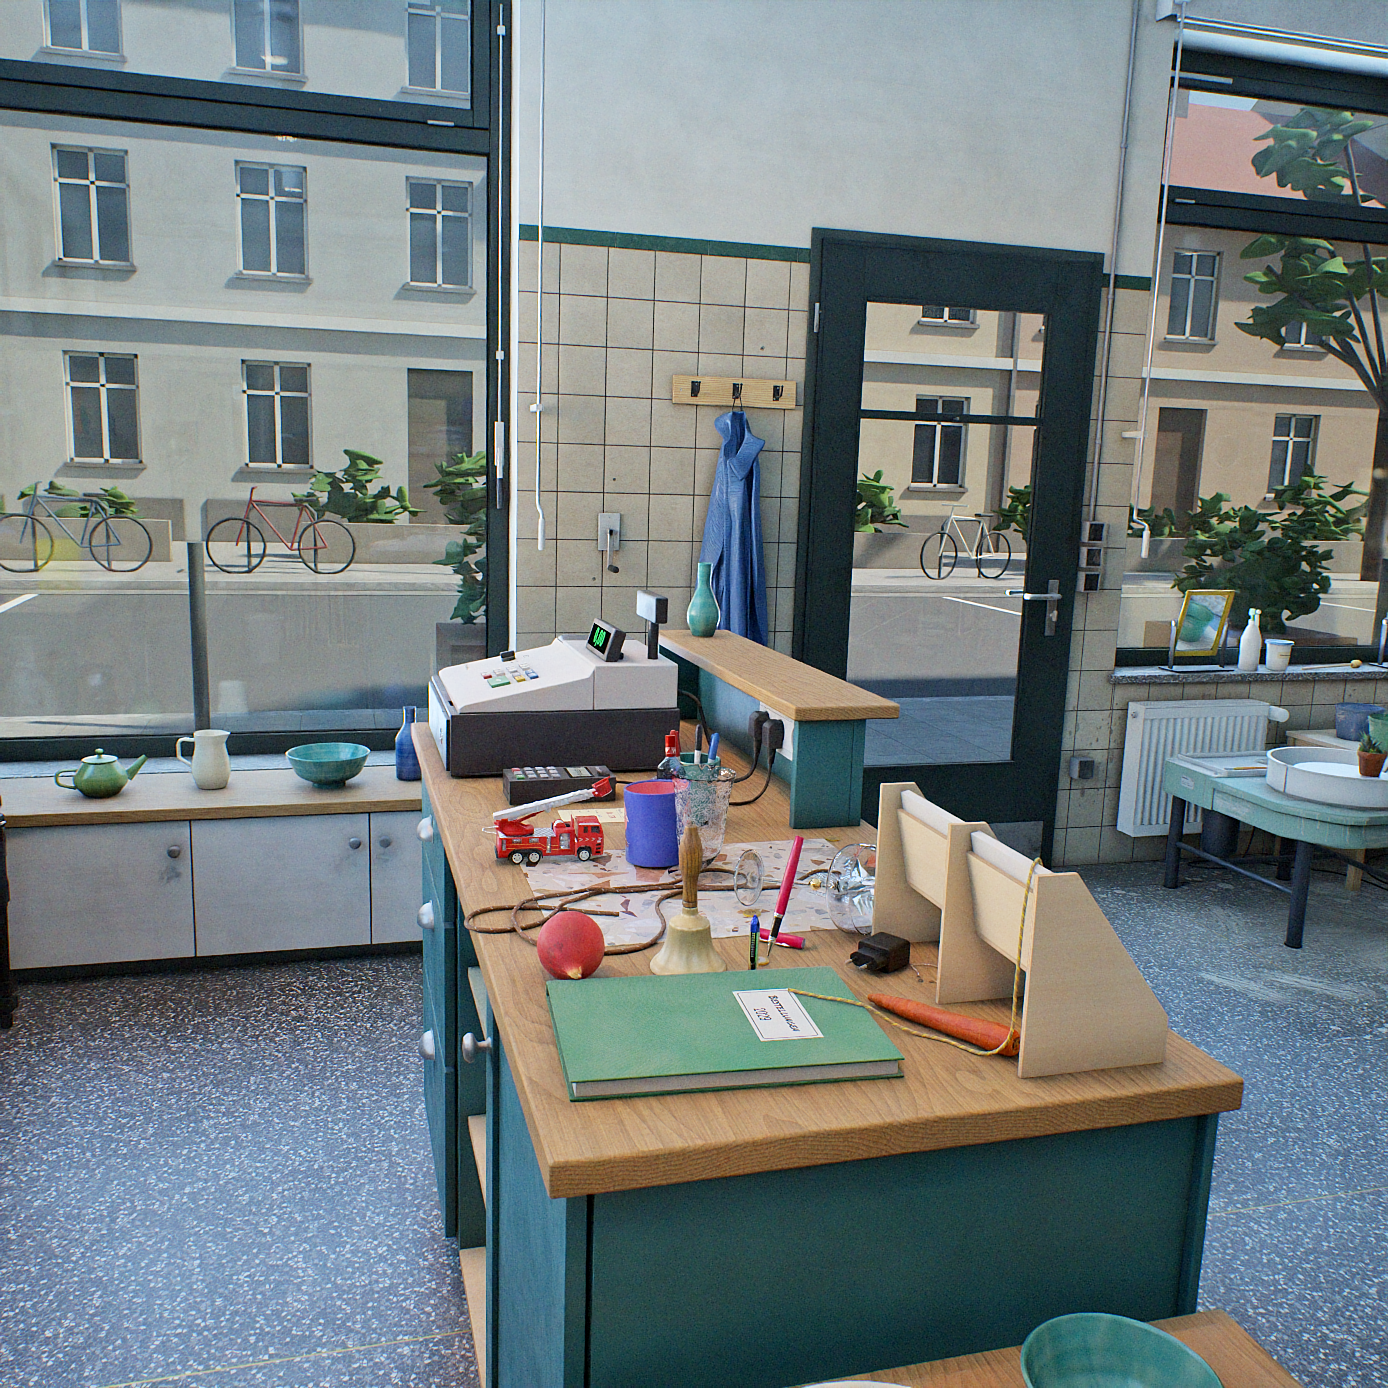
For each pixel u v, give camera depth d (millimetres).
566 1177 970
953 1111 1064
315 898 3591
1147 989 1146
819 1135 1026
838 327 4138
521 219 3828
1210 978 3769
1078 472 4478
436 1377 2027
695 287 4011
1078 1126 1097
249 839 3510
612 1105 1056
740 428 4102
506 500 4139
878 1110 1062
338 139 3825
